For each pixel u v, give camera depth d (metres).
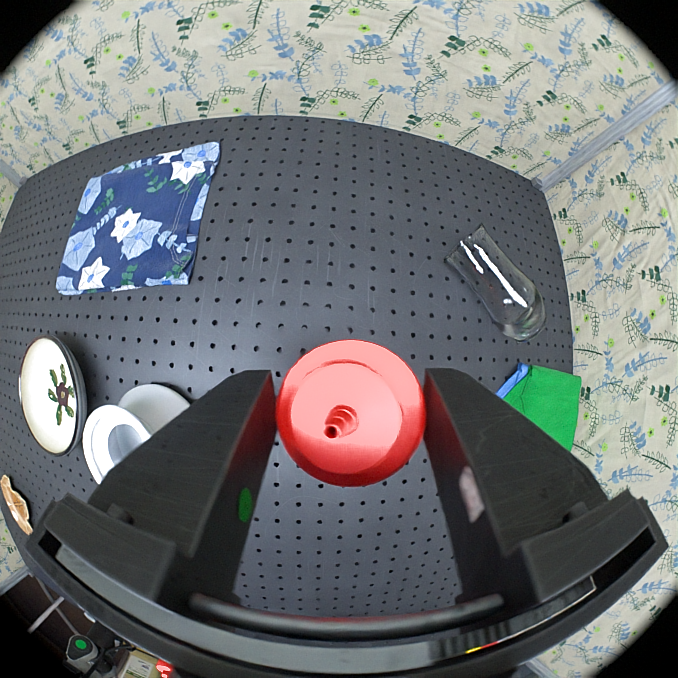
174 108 0.272
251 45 0.186
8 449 0.189
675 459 0.104
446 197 0.352
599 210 0.270
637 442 0.190
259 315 0.296
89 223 0.263
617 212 0.230
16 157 0.154
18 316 0.229
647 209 0.163
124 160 0.287
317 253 0.313
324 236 0.316
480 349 0.330
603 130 0.181
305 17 0.149
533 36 0.096
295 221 0.314
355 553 0.277
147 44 0.124
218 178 0.306
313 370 0.099
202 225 0.297
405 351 0.315
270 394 0.096
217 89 0.256
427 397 0.092
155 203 0.282
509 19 0.088
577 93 0.148
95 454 0.169
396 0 0.113
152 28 0.100
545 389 0.319
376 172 0.339
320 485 0.291
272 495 0.274
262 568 0.257
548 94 0.184
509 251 0.359
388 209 0.334
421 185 0.348
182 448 0.059
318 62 0.229
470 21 0.118
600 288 0.297
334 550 0.274
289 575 0.261
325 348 0.100
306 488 0.281
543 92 0.185
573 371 0.358
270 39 0.181
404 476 0.298
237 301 0.300
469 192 0.362
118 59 0.123
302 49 0.204
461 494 0.055
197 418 0.071
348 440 0.083
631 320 0.232
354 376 0.086
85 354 0.254
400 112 0.317
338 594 0.264
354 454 0.082
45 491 0.203
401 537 0.288
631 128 0.122
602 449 0.259
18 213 0.233
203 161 0.293
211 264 0.294
